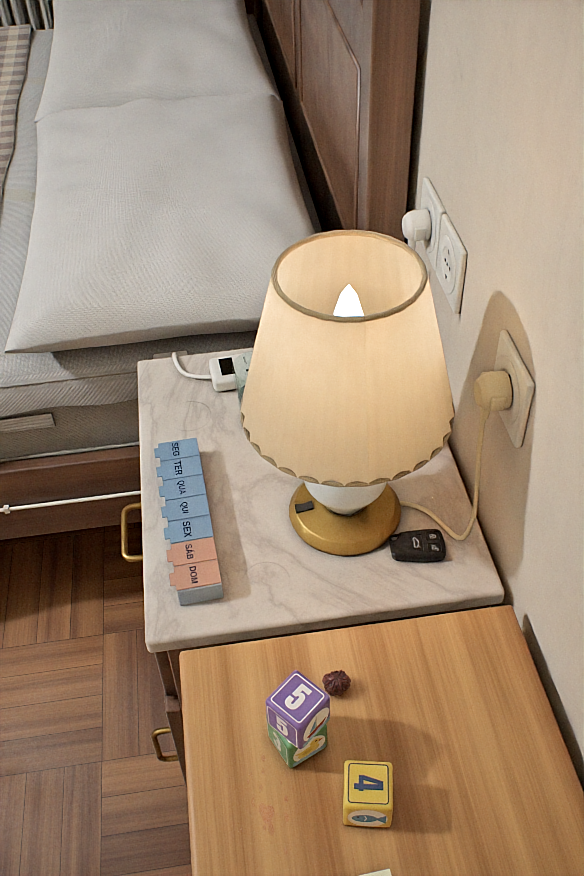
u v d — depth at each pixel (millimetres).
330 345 736
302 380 767
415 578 931
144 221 1301
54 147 1507
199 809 745
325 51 1378
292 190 1379
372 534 954
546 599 827
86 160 1455
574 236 667
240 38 1820
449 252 978
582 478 709
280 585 930
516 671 828
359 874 705
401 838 724
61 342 1218
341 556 954
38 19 2860
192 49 1774
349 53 1168
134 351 1294
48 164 1480
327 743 783
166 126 1519
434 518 983
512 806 739
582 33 614
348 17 1168
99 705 1492
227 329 1267
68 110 1634
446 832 726
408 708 805
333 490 902
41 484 1391
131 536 1750
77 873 1301
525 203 758
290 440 805
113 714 1479
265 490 1025
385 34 972
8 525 1447
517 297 805
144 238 1273
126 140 1483
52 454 1391
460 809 739
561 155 673
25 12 2845
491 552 986
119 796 1380
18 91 1916
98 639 1584
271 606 911
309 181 1748
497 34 774
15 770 1415
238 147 1467
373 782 717
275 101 1664
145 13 1891
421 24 1005
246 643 859
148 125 1522
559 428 744
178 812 1360
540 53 688
